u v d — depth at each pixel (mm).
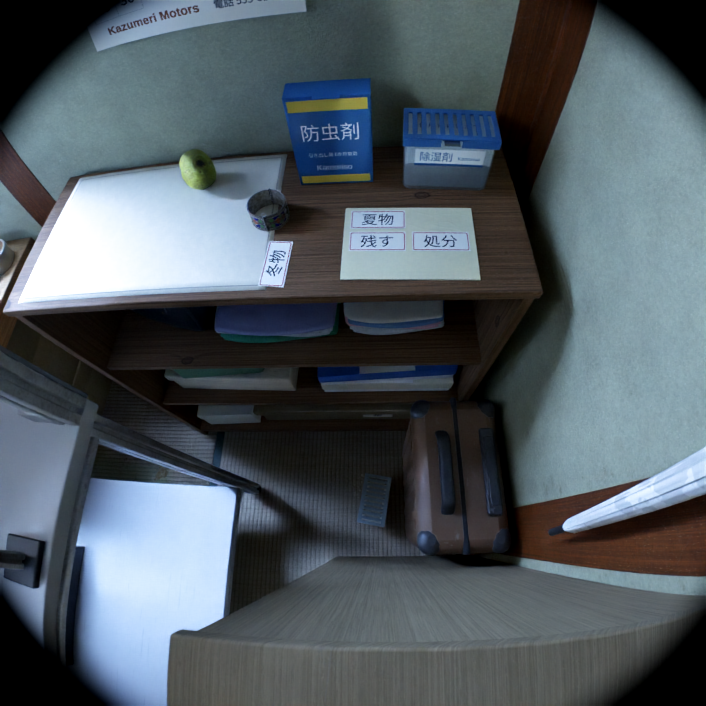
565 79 514
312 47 537
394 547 1185
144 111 618
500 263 562
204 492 1065
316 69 569
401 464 1297
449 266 561
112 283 584
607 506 388
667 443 356
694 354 319
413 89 600
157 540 1010
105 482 1086
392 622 312
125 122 634
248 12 477
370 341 834
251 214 588
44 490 435
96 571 974
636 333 408
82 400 478
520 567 727
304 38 524
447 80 583
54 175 724
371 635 271
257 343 846
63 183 747
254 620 307
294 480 1291
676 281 340
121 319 895
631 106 376
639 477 399
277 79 583
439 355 811
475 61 552
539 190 655
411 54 547
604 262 467
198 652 228
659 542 354
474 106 623
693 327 320
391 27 510
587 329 517
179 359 838
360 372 948
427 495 792
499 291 540
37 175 717
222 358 834
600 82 429
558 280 602
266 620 310
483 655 221
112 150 686
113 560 987
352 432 1353
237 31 509
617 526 433
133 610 929
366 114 536
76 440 464
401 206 622
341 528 1217
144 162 718
